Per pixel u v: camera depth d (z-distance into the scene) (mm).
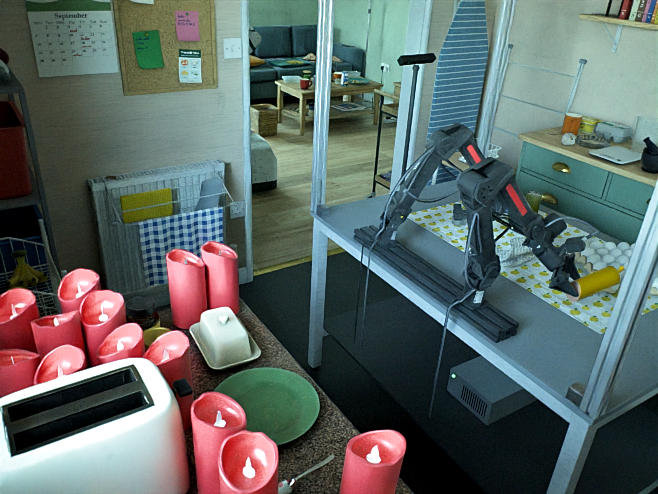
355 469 775
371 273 3325
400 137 3462
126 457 773
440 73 3163
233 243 3030
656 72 2666
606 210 2548
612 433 1974
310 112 5656
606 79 2875
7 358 953
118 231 2538
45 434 770
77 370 895
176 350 995
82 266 2626
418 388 2130
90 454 741
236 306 1325
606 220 2559
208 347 1191
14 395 806
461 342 2393
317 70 1949
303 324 2849
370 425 2269
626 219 2478
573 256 1628
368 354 2293
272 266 3336
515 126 3409
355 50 6767
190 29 2427
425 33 3117
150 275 2456
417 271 1747
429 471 2082
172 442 816
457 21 3070
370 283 3225
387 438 827
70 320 1003
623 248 1942
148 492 820
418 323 2499
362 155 5191
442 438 1917
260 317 2884
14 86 1806
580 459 1366
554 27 3053
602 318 1637
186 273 1207
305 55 7039
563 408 1356
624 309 1164
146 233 2362
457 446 1889
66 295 1136
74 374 850
